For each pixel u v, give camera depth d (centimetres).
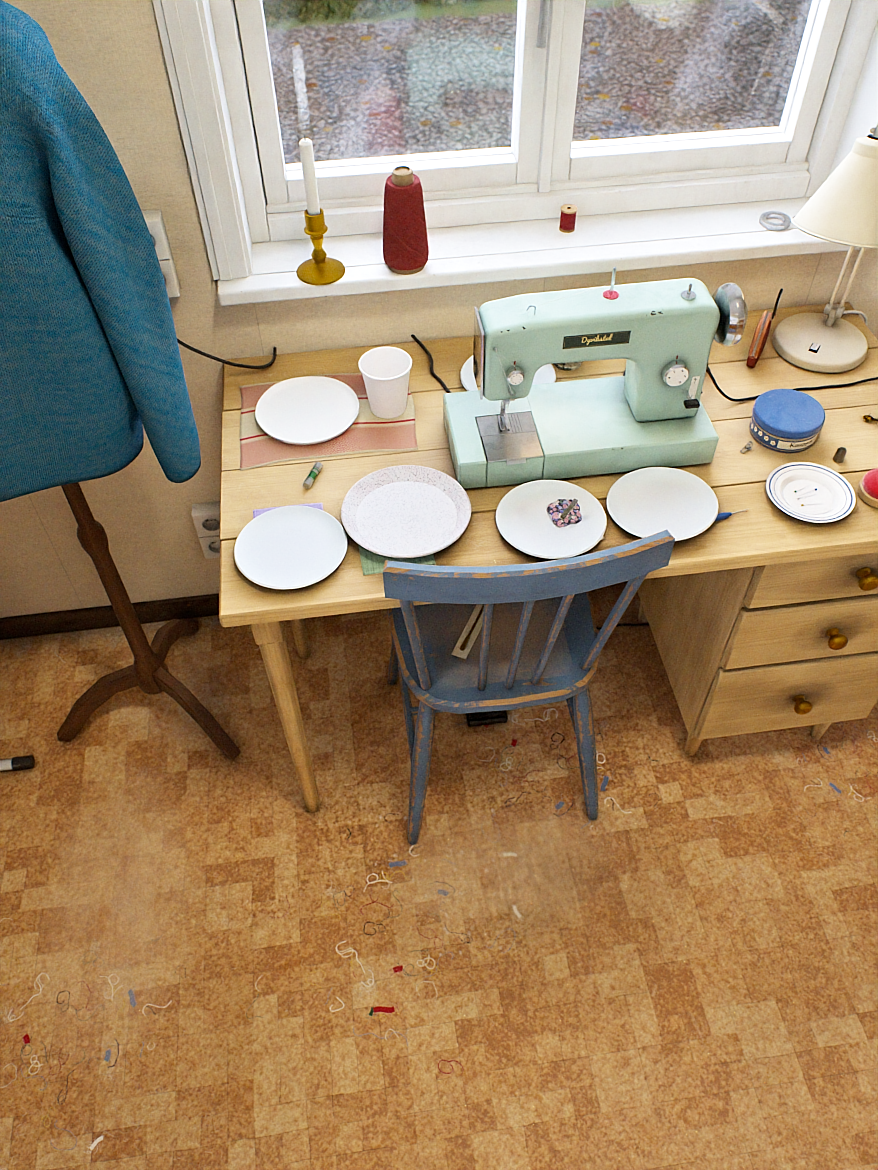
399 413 161.7
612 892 183.1
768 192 175.3
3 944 178.0
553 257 164.9
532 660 164.3
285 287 160.1
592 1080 161.7
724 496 148.6
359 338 175.6
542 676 162.0
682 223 171.9
